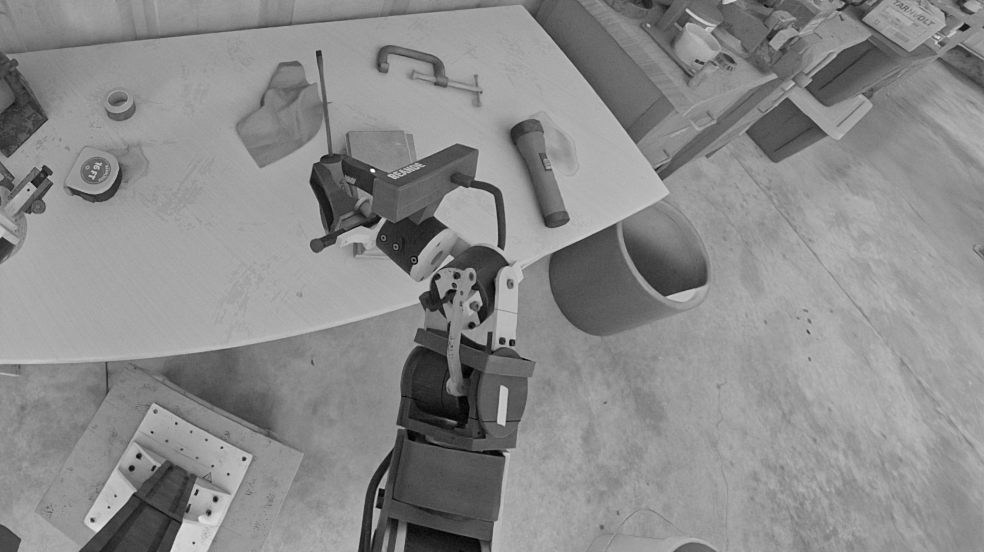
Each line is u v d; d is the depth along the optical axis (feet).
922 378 1.977
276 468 1.753
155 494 1.153
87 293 1.641
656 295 2.490
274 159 2.174
